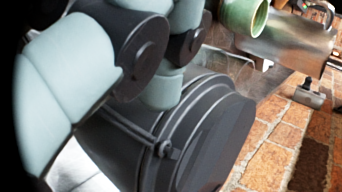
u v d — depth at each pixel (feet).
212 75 0.343
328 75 4.971
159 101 0.204
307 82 2.439
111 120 0.233
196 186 0.295
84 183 0.580
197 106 0.304
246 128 0.430
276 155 1.381
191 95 0.296
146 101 0.203
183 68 0.195
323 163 1.442
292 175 1.228
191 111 0.296
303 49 1.340
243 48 1.529
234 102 0.334
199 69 0.360
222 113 0.307
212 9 1.086
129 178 0.257
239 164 1.186
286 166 1.298
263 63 1.894
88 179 0.611
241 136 0.416
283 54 1.406
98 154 0.280
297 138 1.683
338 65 9.628
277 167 1.263
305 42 1.329
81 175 0.572
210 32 1.168
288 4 2.520
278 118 1.926
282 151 1.447
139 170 0.255
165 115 0.272
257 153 1.340
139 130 0.237
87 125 0.284
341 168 1.438
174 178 0.261
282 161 1.337
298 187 1.138
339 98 3.287
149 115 0.269
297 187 1.136
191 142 0.274
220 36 1.297
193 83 0.323
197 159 0.278
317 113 2.350
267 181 1.119
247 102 0.363
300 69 1.446
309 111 2.332
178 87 0.208
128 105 0.277
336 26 18.644
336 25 18.623
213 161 0.316
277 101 2.315
